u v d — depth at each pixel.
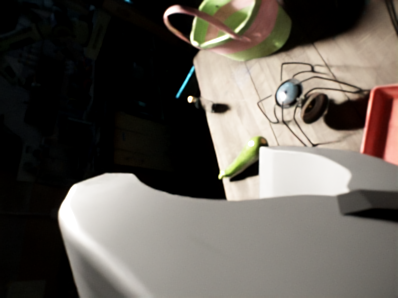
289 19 0.628
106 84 2.180
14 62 2.375
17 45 1.462
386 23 0.456
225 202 0.057
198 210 0.055
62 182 1.886
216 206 0.056
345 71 0.503
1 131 1.932
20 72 2.360
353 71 0.490
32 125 2.172
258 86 0.695
